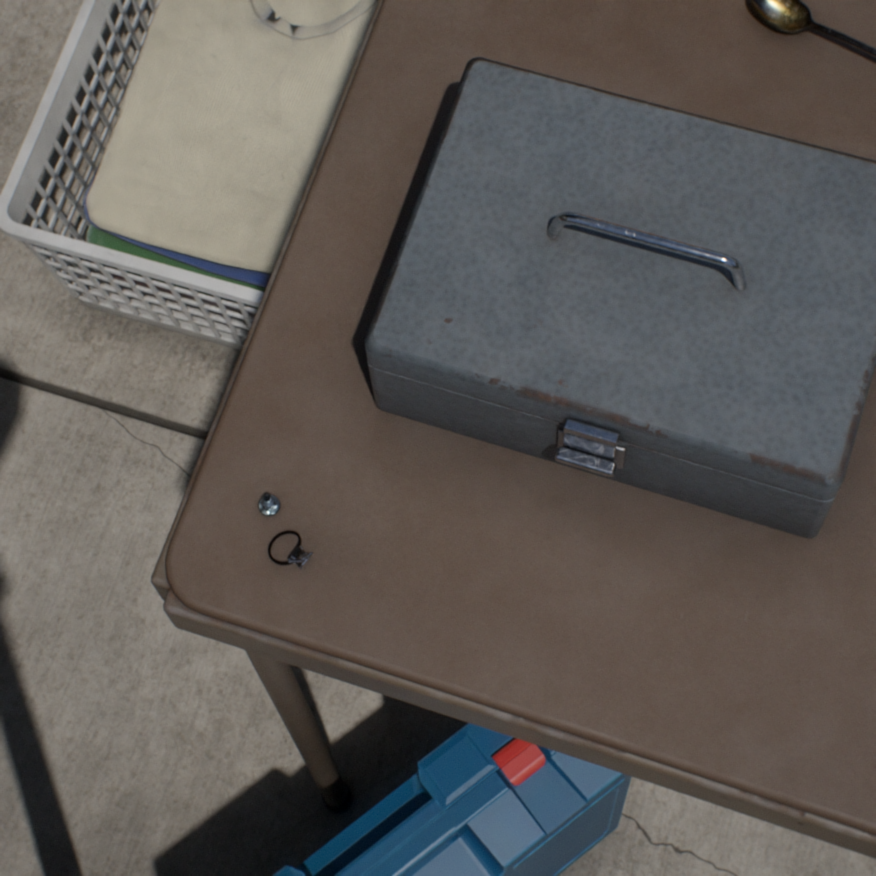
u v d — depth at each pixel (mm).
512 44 1113
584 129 992
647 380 941
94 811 1682
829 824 953
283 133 1773
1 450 1808
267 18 1820
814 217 968
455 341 952
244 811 1676
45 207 1899
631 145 988
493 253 969
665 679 975
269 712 1706
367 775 1682
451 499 1015
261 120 1779
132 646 1734
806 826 965
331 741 1695
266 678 1214
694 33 1110
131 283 1728
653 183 979
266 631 995
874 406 1023
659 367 943
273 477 1023
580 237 970
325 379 1043
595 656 981
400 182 1084
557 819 1377
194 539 1013
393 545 1007
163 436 1806
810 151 982
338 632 991
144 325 1848
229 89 1790
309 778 1684
